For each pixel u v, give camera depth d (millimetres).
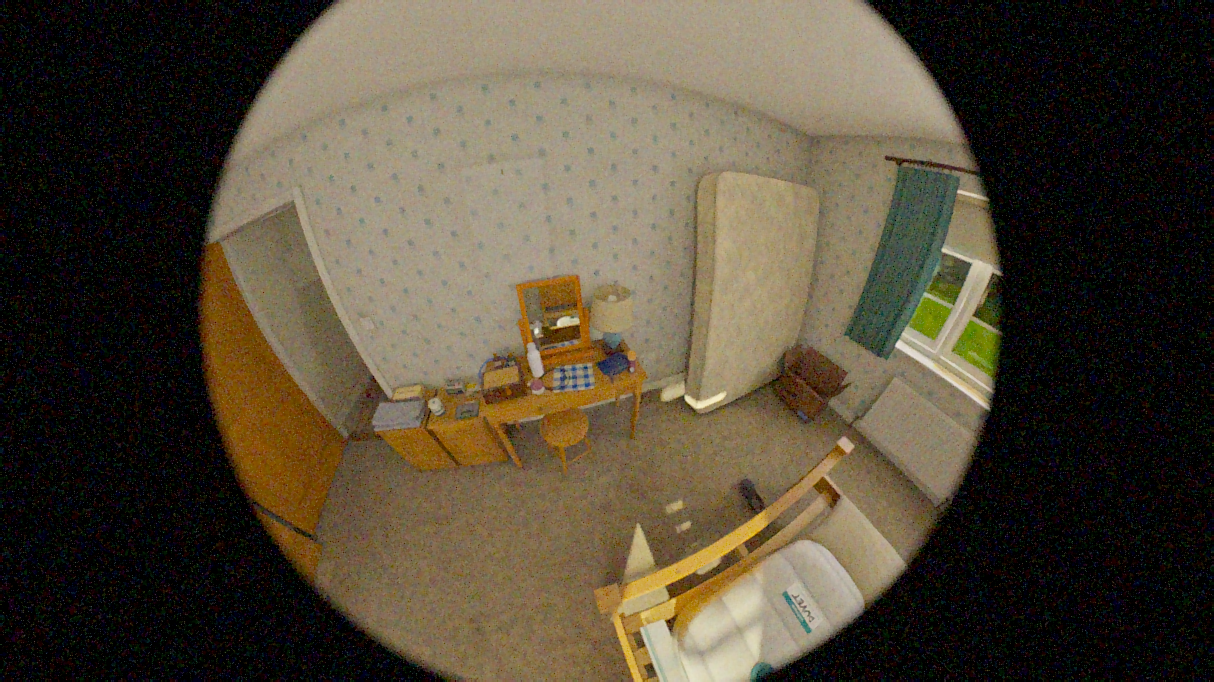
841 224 1418
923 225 763
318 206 761
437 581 744
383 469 1305
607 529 1127
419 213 1000
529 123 975
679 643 382
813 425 1547
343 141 688
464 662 395
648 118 1112
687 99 1102
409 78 620
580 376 1367
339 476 1133
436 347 1356
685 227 1501
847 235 1389
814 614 311
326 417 1299
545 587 820
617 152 1165
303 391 1128
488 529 1086
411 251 1066
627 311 1345
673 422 1826
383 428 1080
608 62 804
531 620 655
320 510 832
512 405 1175
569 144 1080
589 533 1108
